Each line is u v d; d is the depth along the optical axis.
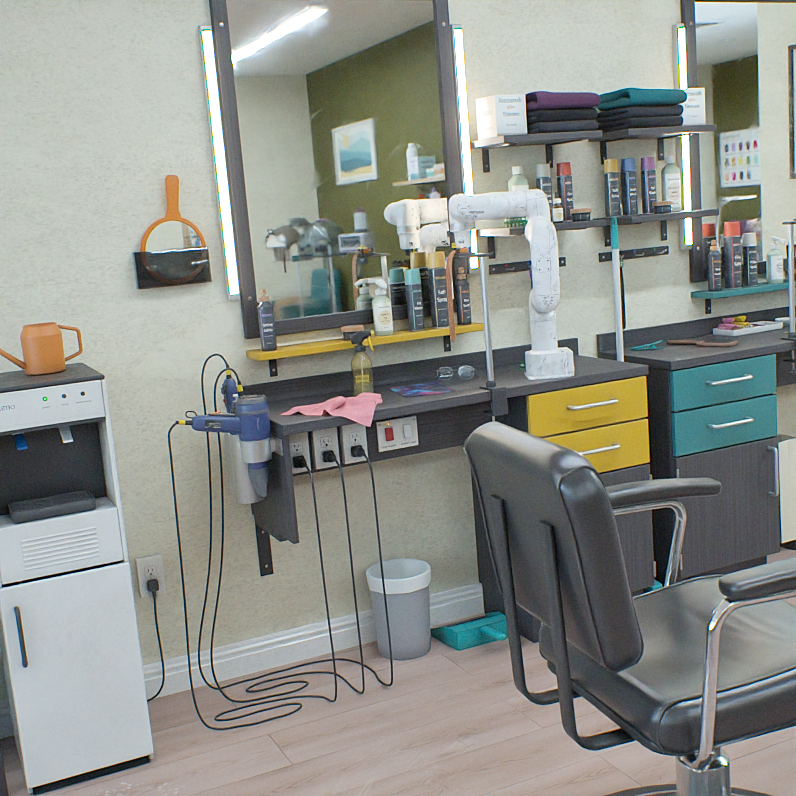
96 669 2.735
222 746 2.902
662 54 3.751
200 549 3.253
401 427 3.210
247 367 3.247
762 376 3.601
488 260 3.555
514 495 1.931
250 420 2.898
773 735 2.724
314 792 2.632
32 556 2.650
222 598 3.302
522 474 1.846
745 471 3.620
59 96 2.926
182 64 3.056
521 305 3.631
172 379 3.153
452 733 2.870
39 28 2.884
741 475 3.615
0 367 2.946
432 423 3.262
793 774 2.538
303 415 3.007
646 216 3.531
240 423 2.909
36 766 2.699
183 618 3.257
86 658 2.720
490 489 2.043
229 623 3.322
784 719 1.863
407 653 3.357
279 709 3.094
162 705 3.183
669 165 3.722
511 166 3.549
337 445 3.112
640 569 3.478
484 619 3.476
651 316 3.868
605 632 1.752
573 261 3.698
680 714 1.803
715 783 2.084
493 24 3.458
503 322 3.609
